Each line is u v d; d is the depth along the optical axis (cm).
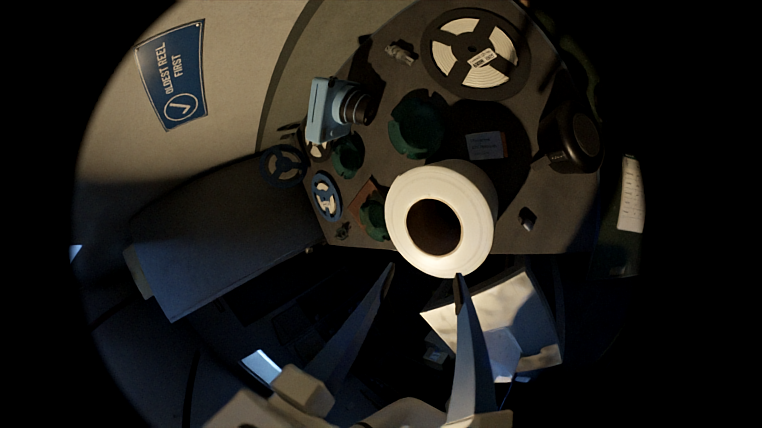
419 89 19.7
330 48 20.9
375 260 221.7
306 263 256.4
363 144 34.4
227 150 42.9
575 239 8.9
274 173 49.0
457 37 9.1
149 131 10.7
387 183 34.5
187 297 37.9
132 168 11.9
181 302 35.6
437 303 38.6
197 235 43.7
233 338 168.8
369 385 224.1
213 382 88.5
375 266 227.9
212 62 10.4
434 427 11.5
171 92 8.8
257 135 45.6
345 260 292.6
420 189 18.0
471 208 14.2
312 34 15.4
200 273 43.2
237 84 19.8
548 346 11.6
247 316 190.1
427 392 195.4
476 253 15.3
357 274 281.0
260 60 16.9
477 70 11.0
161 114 10.6
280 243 65.0
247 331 185.2
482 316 25.7
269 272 219.6
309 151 49.4
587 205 6.3
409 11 10.0
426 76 17.5
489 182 17.1
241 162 55.0
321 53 21.8
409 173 18.3
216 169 49.8
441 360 111.0
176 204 37.7
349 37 18.6
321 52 21.5
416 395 198.3
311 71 27.0
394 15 12.1
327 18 12.1
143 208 27.1
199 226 44.4
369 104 23.6
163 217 33.6
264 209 61.4
